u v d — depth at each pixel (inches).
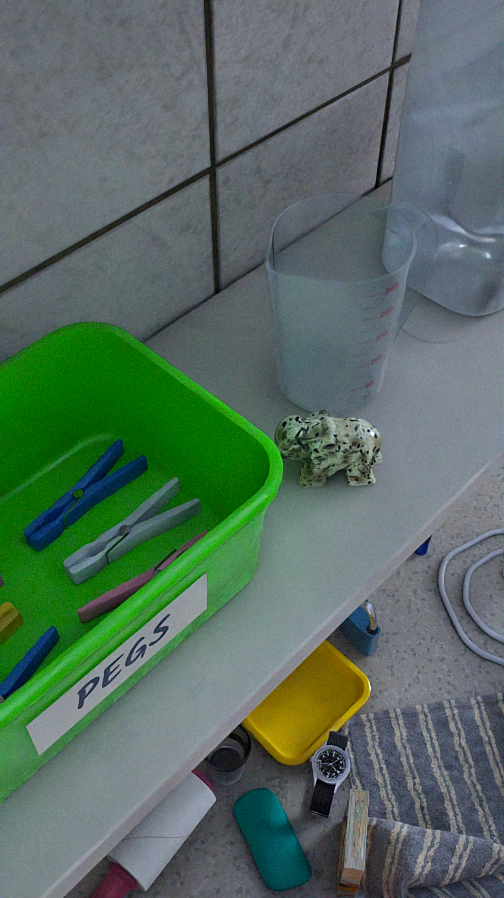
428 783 33.77
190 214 19.33
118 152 16.76
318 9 18.66
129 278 19.01
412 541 16.85
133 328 20.06
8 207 15.56
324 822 33.12
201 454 16.16
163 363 15.64
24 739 12.74
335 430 16.82
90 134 16.02
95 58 15.18
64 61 14.75
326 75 20.09
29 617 15.55
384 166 24.17
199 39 16.70
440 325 20.59
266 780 34.11
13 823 13.48
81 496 16.70
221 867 32.12
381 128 23.02
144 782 13.88
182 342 20.22
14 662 15.01
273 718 35.53
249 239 21.46
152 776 13.94
